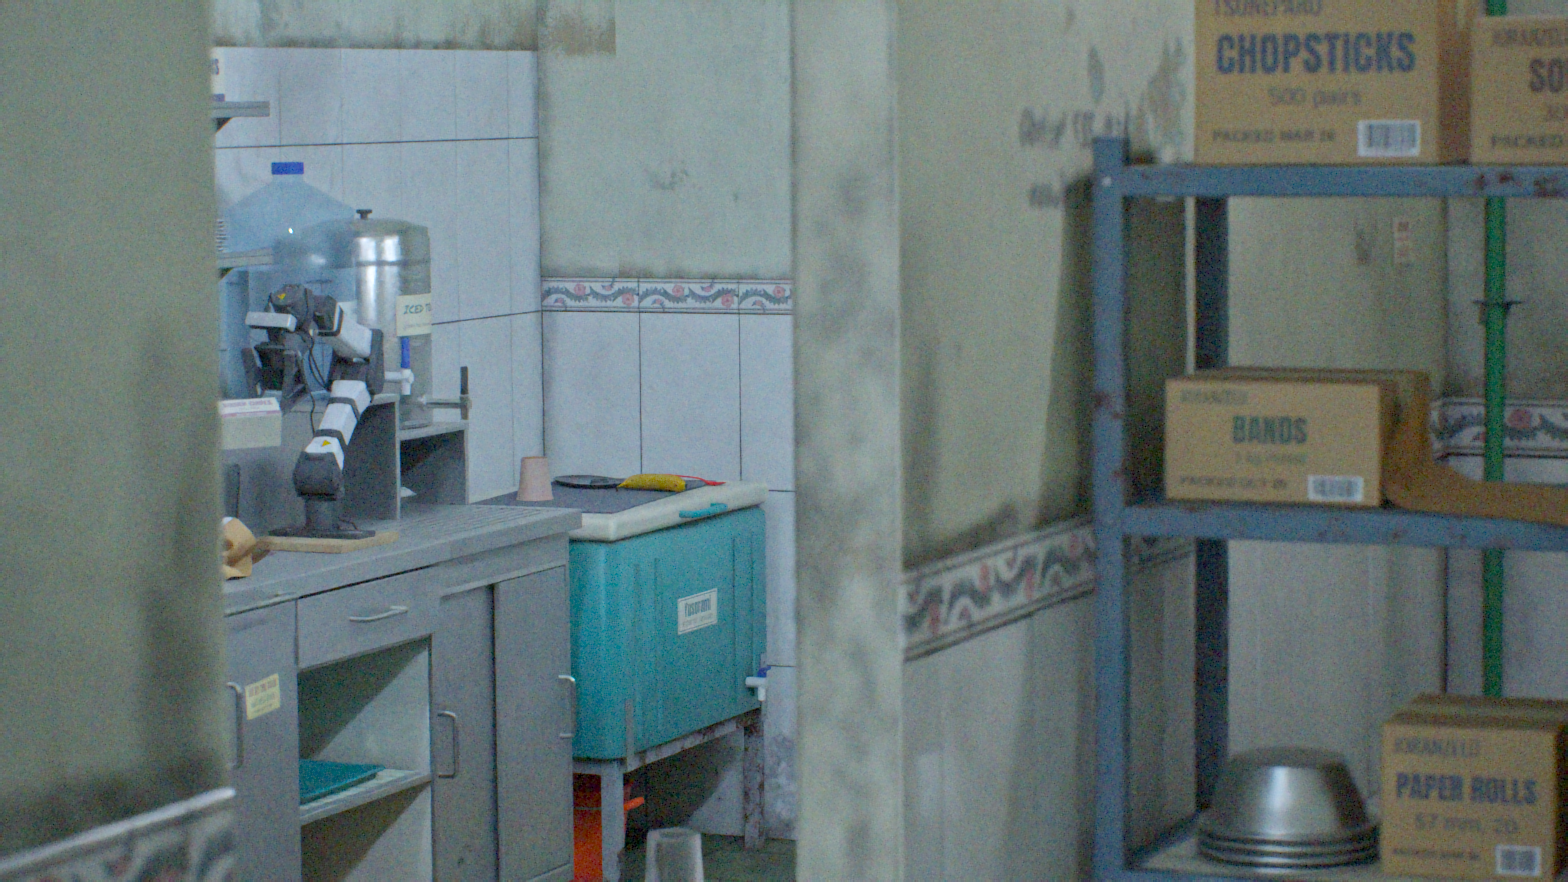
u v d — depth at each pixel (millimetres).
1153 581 3972
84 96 2144
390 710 7273
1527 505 3677
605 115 8705
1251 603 4305
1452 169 3553
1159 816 4012
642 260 8700
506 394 8666
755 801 8549
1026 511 3605
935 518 3385
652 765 8802
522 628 7572
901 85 3283
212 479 2279
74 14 2132
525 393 8751
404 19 8184
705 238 8632
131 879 2204
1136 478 3909
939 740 3410
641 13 8647
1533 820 3650
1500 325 5070
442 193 8362
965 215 3434
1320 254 4533
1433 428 5059
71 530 2144
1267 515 3654
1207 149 3702
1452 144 3693
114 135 2173
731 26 8561
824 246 3312
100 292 2164
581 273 8765
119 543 2189
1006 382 3545
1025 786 3623
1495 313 5068
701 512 8087
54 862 2131
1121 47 3828
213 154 2270
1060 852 3721
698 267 8645
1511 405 5100
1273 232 4347
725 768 8728
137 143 2195
